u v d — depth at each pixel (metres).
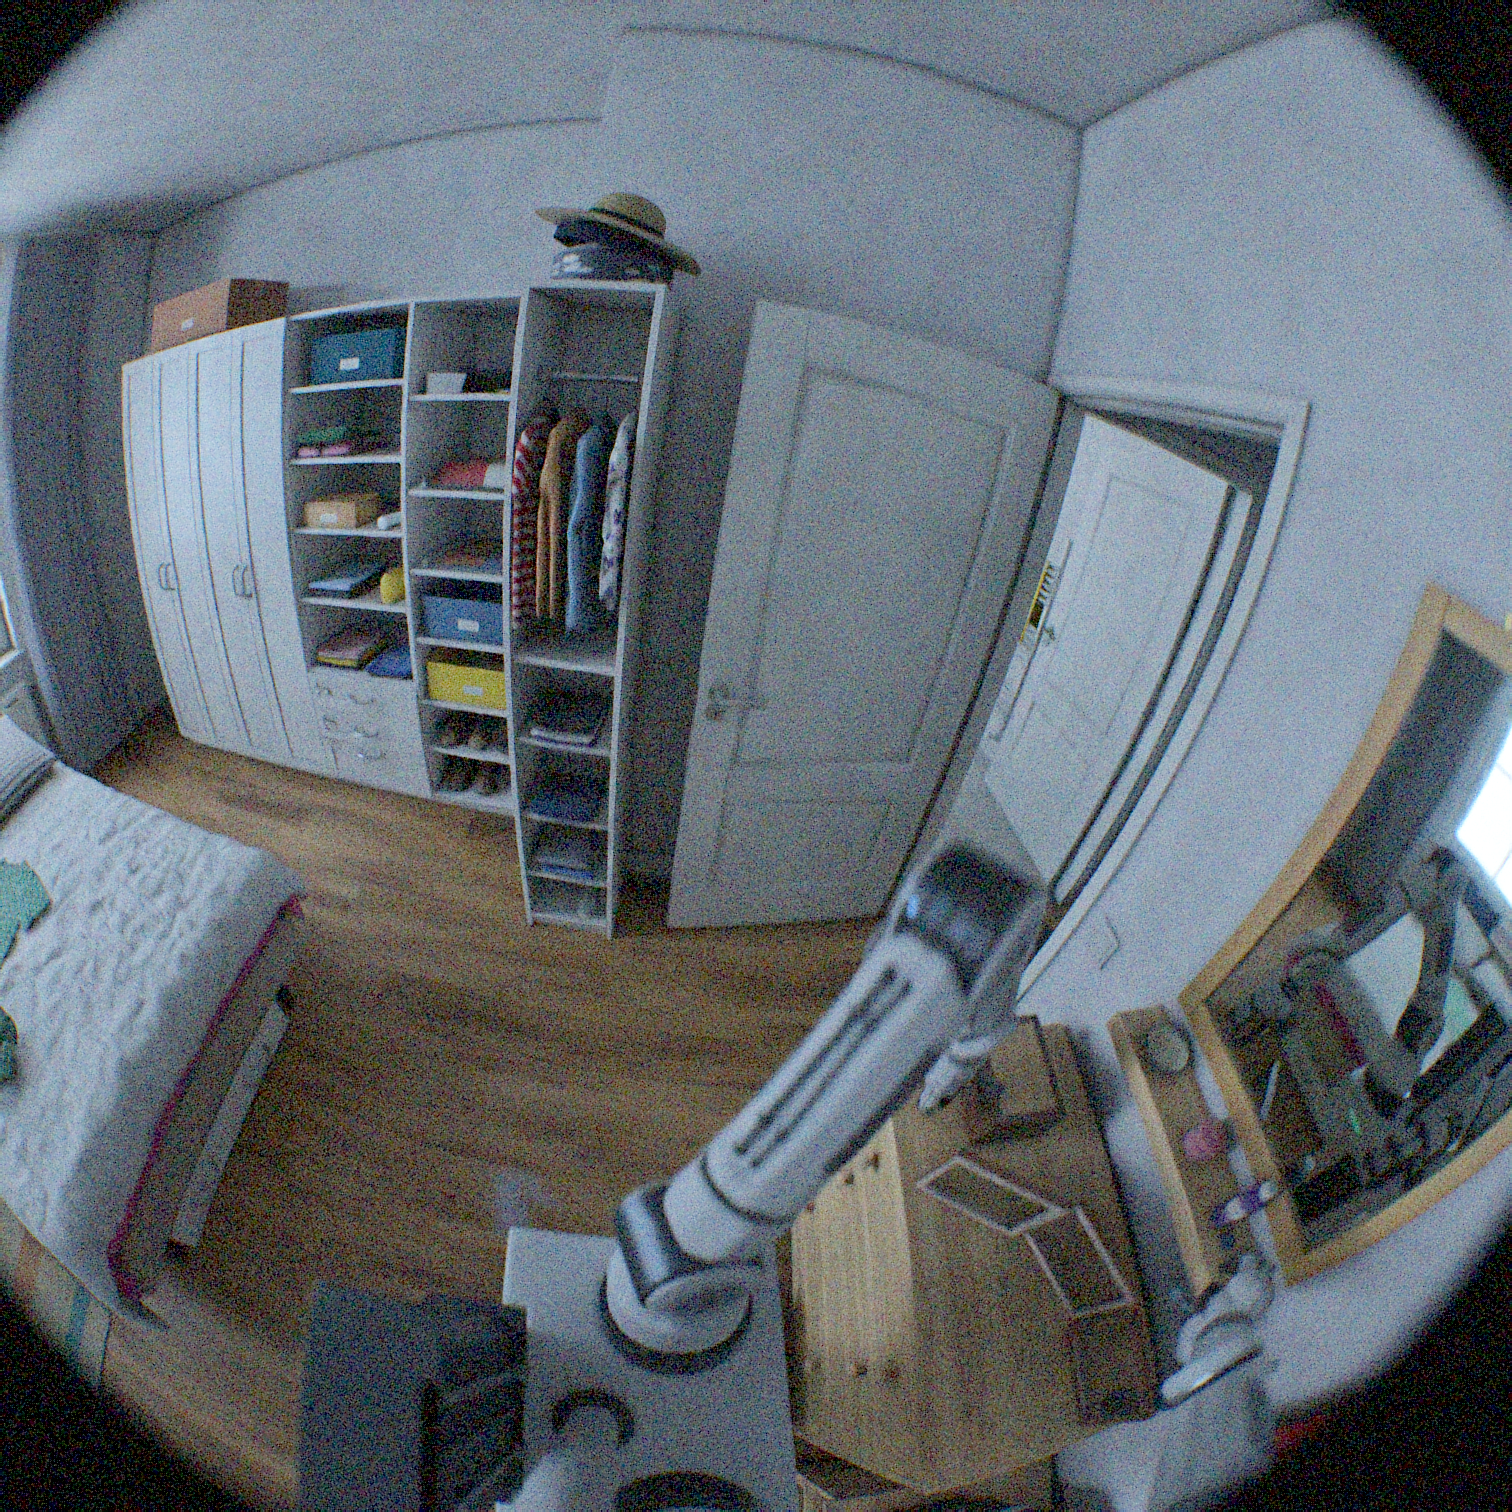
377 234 1.652
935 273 1.256
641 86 0.964
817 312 1.136
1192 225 0.662
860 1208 0.817
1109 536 2.315
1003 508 1.469
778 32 0.836
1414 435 0.318
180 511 1.690
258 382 1.469
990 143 1.009
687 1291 0.309
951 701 1.790
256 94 0.641
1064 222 1.114
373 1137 1.175
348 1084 1.292
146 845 1.168
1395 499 0.379
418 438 1.738
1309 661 0.570
